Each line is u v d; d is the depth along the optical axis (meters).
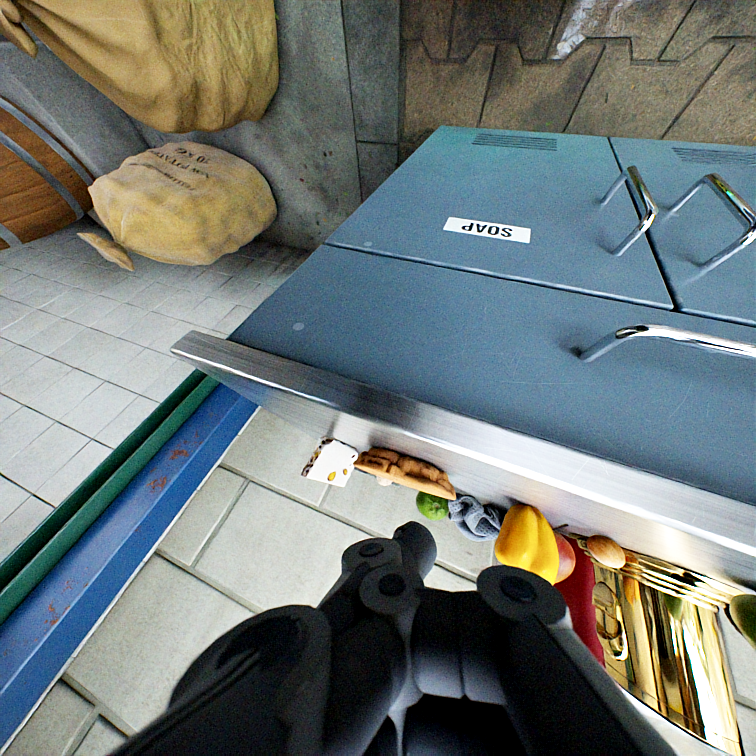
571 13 0.408
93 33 0.338
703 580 0.203
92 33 0.338
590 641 0.294
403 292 0.212
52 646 0.335
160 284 0.974
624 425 0.141
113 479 0.407
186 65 0.415
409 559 0.069
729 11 0.364
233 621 0.425
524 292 0.209
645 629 0.213
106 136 0.809
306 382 0.144
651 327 0.131
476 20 0.444
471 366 0.166
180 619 0.428
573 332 0.182
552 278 0.219
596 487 0.110
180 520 0.512
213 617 0.428
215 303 0.902
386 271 0.230
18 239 0.770
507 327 0.186
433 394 0.154
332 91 0.598
